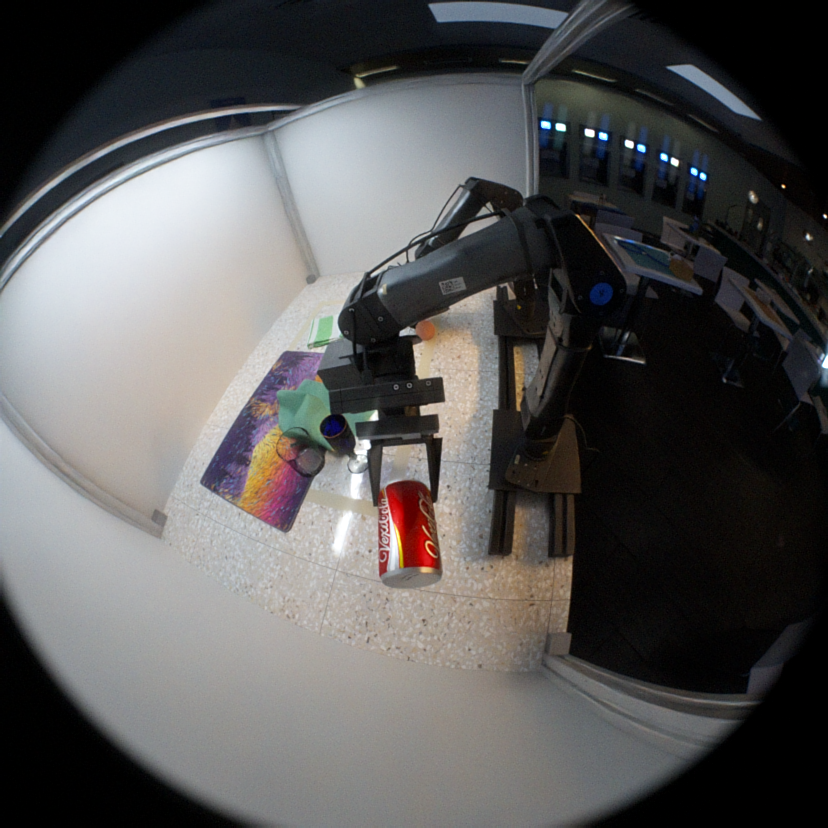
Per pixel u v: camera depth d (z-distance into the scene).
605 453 1.283
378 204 0.980
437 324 0.903
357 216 1.035
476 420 0.655
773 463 0.817
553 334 0.313
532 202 0.216
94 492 0.331
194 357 0.711
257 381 0.862
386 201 0.965
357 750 0.080
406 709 0.166
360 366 0.358
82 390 0.328
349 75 1.948
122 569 0.183
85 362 0.331
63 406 0.268
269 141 0.701
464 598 0.420
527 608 0.387
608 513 1.088
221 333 0.813
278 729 0.078
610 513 1.085
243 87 0.855
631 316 1.513
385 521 0.286
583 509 1.132
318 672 0.216
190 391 0.708
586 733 0.079
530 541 0.466
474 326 0.874
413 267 0.263
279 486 0.605
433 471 0.335
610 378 1.582
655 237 3.430
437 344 0.840
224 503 0.589
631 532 0.997
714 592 0.606
